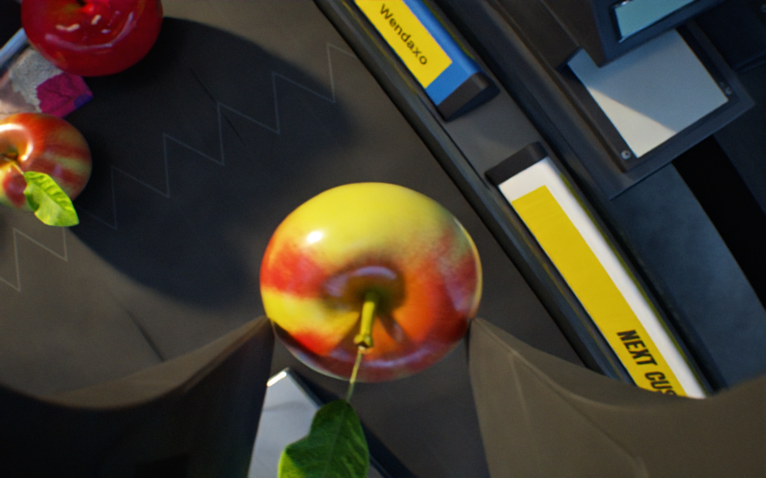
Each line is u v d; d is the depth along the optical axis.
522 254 0.304
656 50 0.329
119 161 0.317
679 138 0.328
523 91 0.312
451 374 0.321
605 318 0.302
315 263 0.134
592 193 0.312
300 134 0.324
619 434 0.061
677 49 0.330
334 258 0.132
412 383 0.320
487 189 0.303
